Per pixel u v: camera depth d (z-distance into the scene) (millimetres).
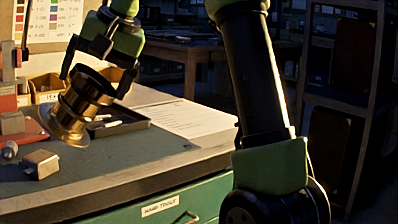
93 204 535
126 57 525
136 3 499
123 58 525
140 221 663
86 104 528
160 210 692
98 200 540
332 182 2179
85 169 598
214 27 341
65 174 571
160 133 800
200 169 684
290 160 274
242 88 297
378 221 1995
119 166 623
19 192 490
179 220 737
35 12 1125
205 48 3029
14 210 446
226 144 766
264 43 298
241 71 297
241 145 304
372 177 2458
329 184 2198
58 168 581
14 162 588
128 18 508
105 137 753
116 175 594
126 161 645
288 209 270
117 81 1249
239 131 324
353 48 2190
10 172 548
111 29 468
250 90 292
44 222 478
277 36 4482
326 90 2264
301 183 283
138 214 656
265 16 314
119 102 1038
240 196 283
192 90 3105
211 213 804
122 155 670
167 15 5168
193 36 3451
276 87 295
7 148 581
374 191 2296
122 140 744
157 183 618
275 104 290
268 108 288
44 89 1047
